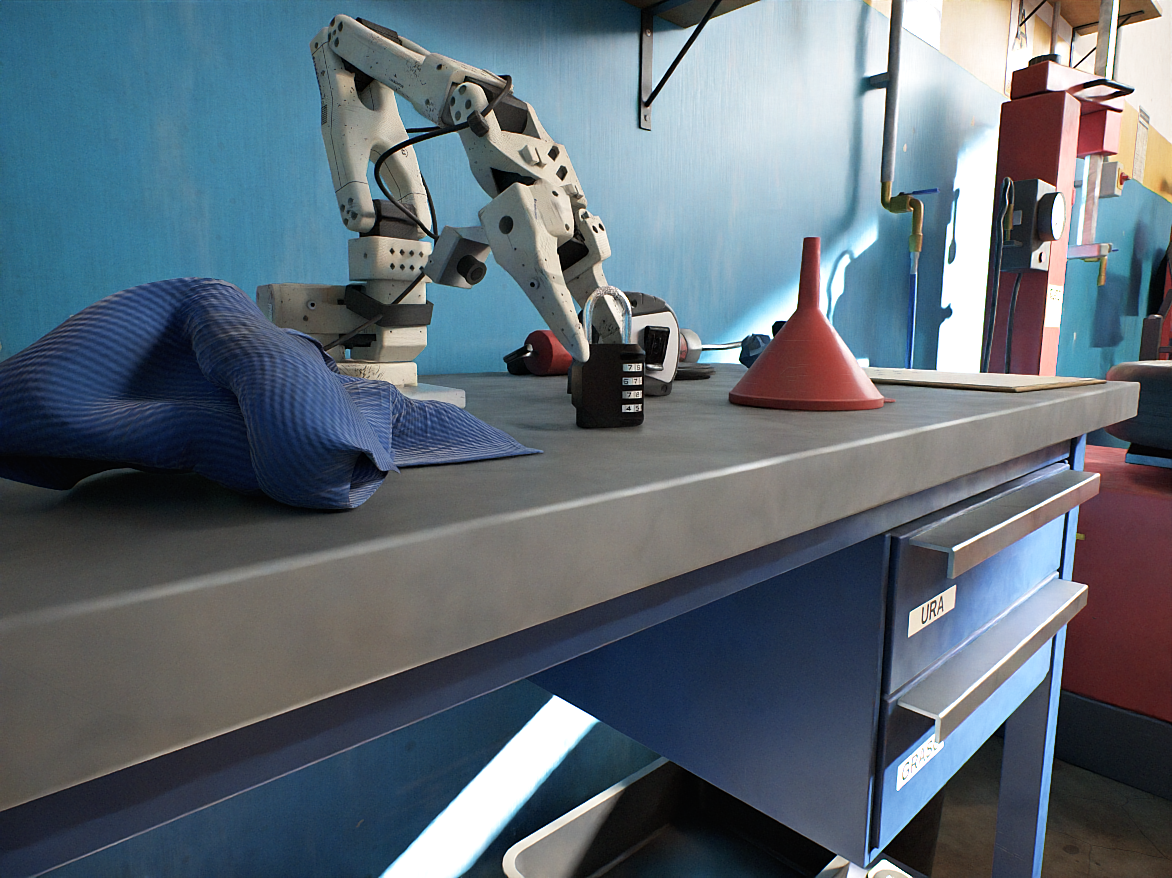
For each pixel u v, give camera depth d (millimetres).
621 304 416
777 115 1323
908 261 1753
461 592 214
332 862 868
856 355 1625
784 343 545
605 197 1055
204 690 167
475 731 996
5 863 182
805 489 344
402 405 315
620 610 331
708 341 1256
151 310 238
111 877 707
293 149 750
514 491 253
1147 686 1479
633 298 576
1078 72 1786
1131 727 1505
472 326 923
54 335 225
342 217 493
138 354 234
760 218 1321
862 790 547
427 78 433
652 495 268
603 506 251
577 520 243
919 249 1511
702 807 1140
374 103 522
